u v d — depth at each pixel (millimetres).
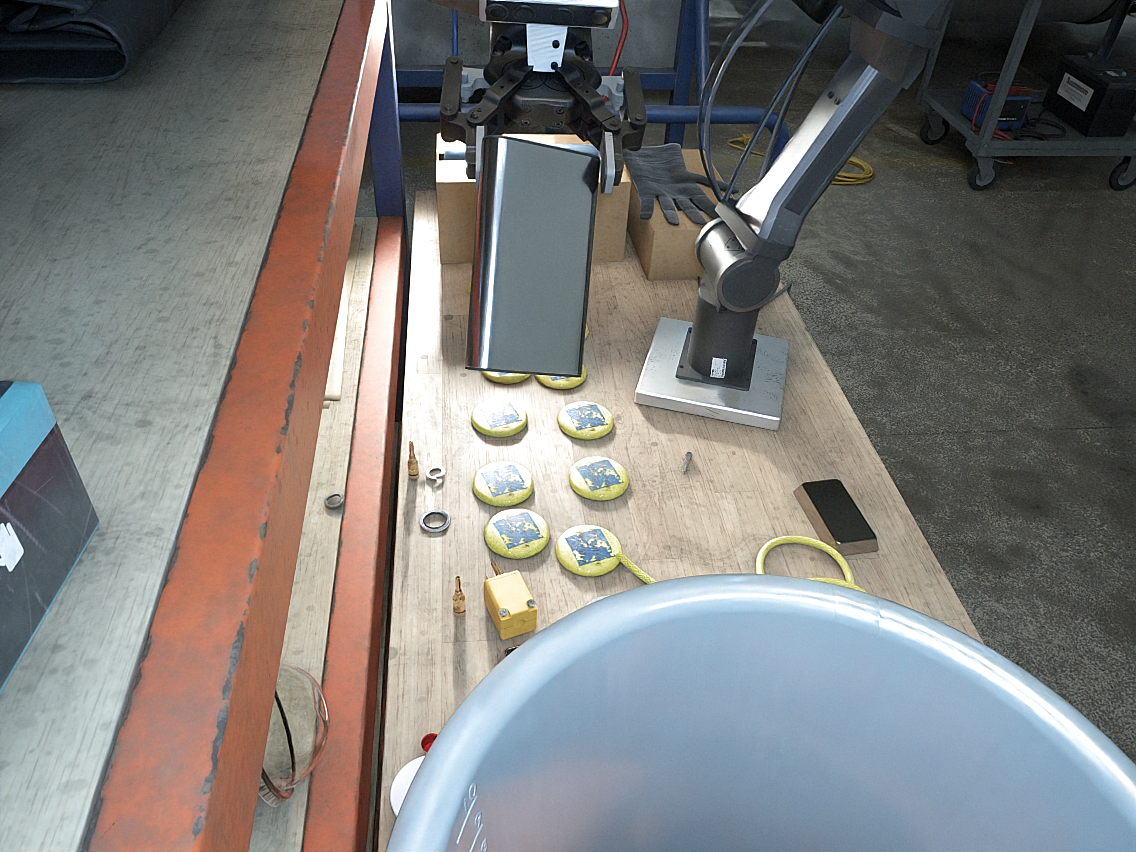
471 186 1047
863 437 886
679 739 428
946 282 2944
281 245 528
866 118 758
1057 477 2214
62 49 737
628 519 783
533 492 803
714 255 847
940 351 2625
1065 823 340
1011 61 3138
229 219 552
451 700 635
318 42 825
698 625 381
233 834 294
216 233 537
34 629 309
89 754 278
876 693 389
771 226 802
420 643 671
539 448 850
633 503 798
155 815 263
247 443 392
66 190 571
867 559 760
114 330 454
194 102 697
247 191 583
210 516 357
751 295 841
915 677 374
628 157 1201
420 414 881
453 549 746
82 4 673
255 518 357
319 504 807
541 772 378
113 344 445
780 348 971
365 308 1061
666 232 1061
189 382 425
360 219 1234
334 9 908
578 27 614
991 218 3335
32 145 621
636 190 1140
